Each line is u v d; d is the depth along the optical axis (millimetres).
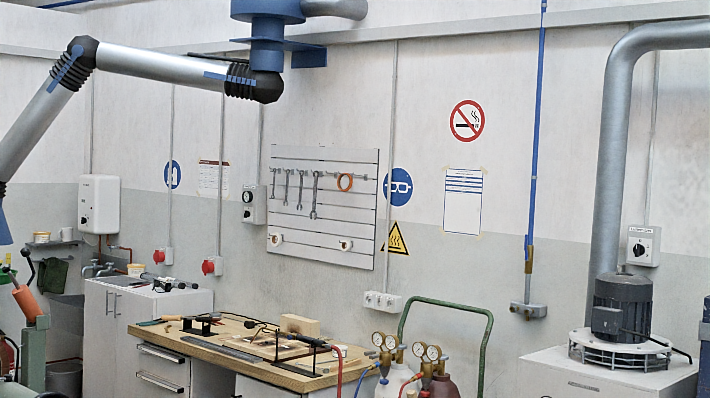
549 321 3358
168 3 5130
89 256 5839
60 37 5666
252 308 4631
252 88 4003
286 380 3469
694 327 2958
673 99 2995
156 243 5266
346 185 4100
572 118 3271
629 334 2658
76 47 4037
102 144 5692
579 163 3254
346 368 3638
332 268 4196
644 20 3015
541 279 3379
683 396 2560
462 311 3651
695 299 2954
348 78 4097
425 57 3766
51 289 5681
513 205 3464
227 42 4646
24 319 5630
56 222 5751
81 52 4037
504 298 3502
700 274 2941
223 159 4784
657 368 2656
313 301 4295
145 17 5306
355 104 4068
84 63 4077
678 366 2694
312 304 4301
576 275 3272
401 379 3487
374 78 3980
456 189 3661
